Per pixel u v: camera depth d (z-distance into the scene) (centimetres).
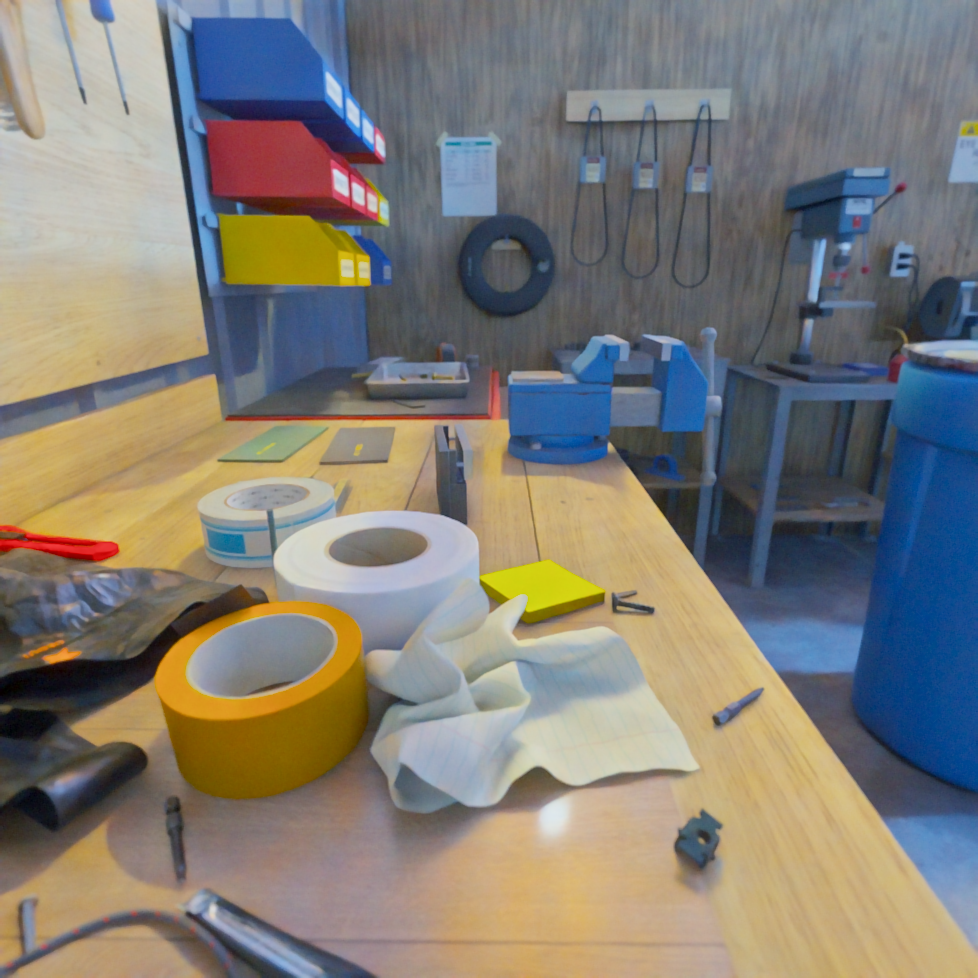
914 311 256.5
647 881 26.5
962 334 240.9
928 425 133.1
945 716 141.6
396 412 124.6
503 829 29.0
